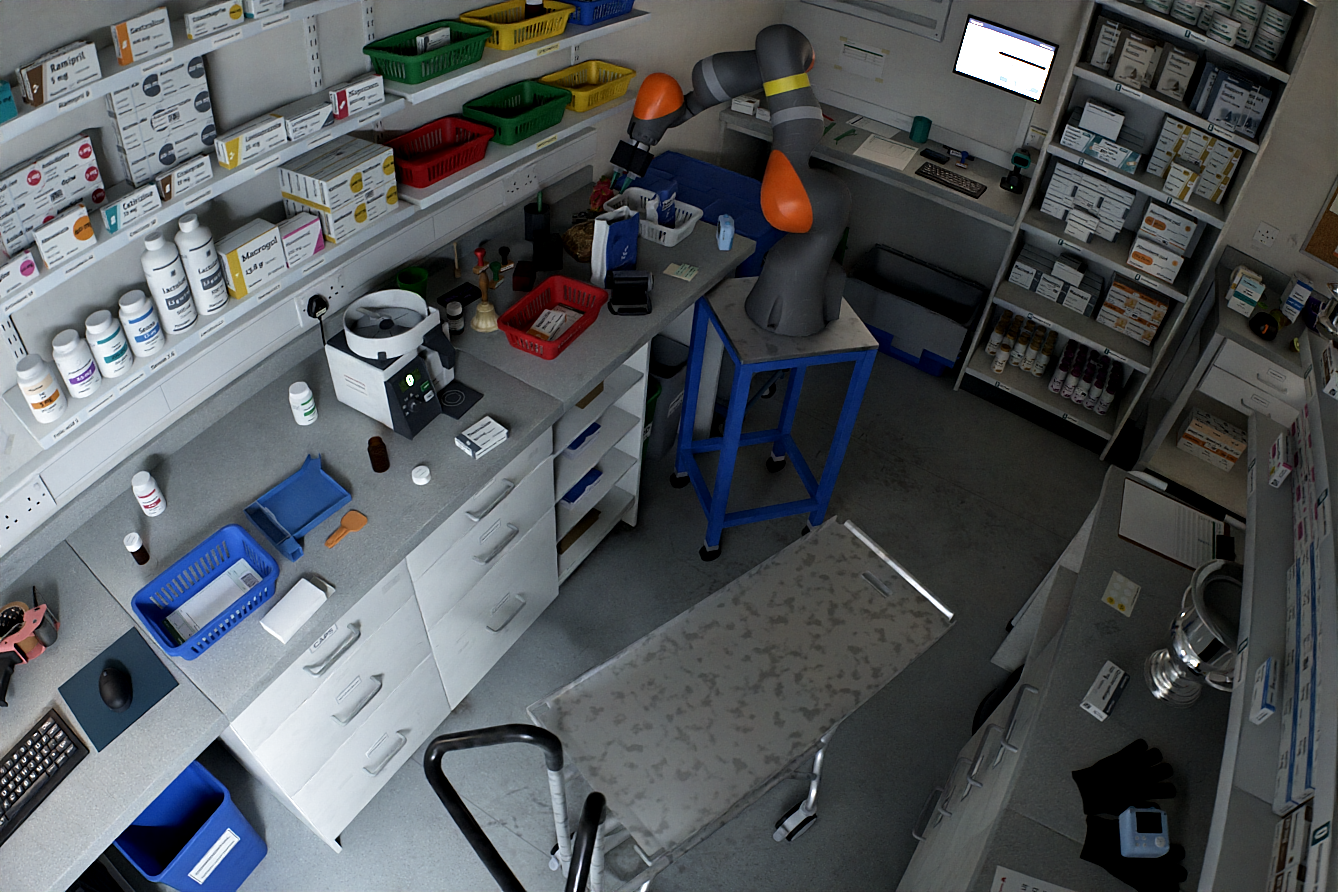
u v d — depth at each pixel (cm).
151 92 113.2
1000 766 155.9
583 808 108.1
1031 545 292.1
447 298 206.9
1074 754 132.8
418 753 213.0
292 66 145.4
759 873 199.6
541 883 191.7
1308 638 105.5
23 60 94.2
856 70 328.0
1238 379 258.2
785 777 193.7
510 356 194.7
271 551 146.6
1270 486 141.1
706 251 238.0
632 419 243.4
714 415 324.6
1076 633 152.3
